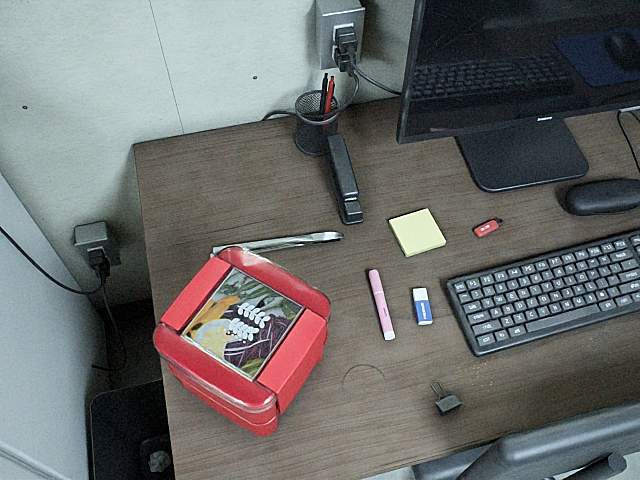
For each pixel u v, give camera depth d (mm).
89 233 1344
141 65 1039
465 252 1065
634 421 757
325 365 952
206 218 1092
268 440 891
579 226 1098
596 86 1035
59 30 944
